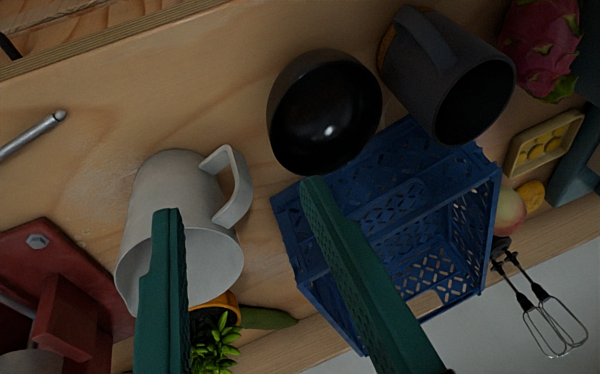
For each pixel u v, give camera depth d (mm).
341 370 680
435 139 303
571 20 321
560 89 340
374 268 120
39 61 277
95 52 273
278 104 287
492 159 564
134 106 311
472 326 685
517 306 692
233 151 314
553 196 661
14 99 275
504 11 376
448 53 265
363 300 111
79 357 396
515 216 576
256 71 327
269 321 620
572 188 633
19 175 318
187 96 321
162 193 298
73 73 277
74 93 287
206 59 304
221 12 283
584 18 403
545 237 738
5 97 272
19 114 284
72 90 285
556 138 568
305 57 291
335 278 134
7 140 294
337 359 694
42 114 290
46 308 365
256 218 467
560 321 662
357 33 336
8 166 309
